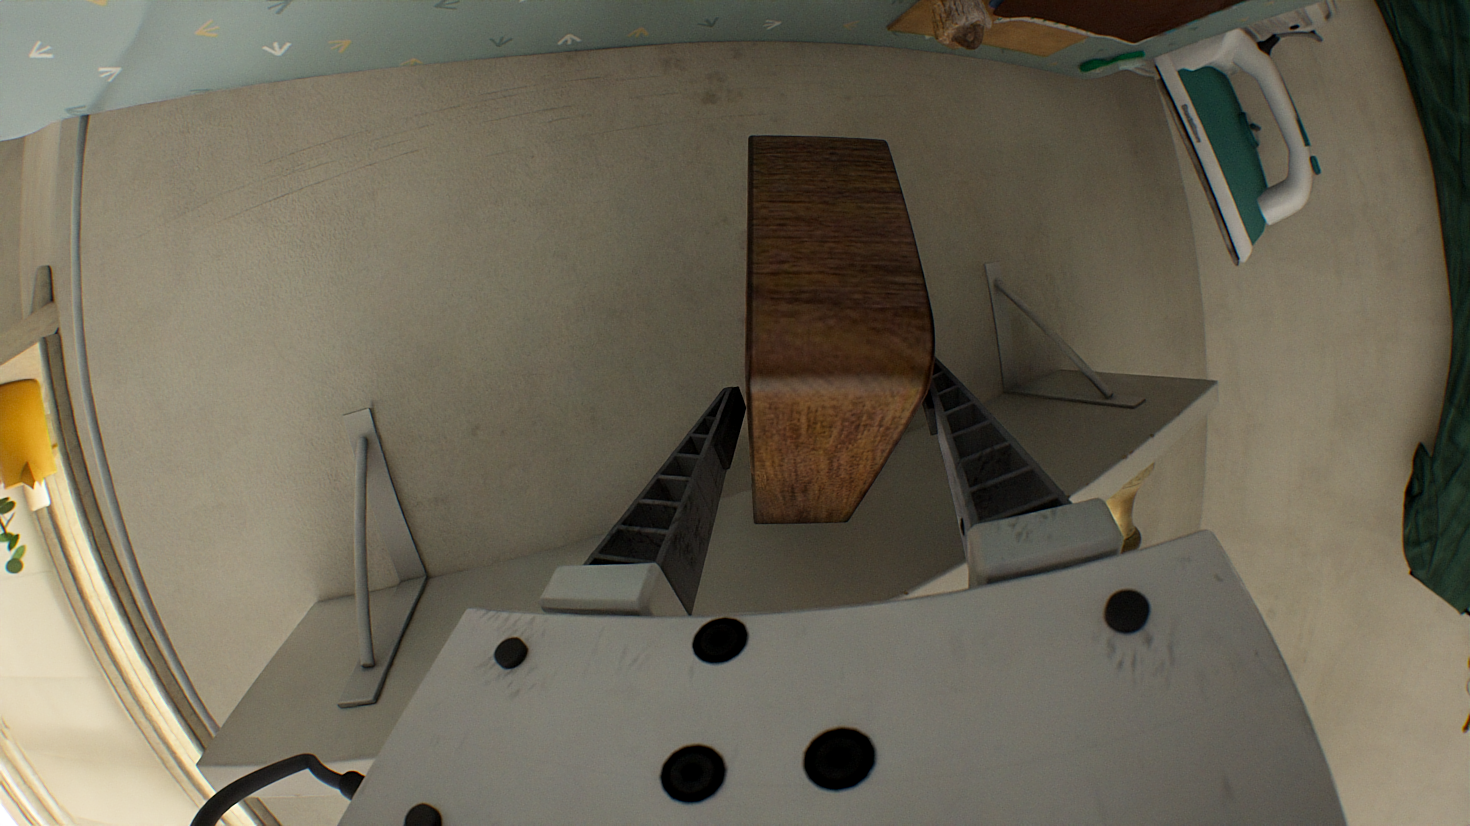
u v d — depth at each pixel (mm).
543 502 345
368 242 299
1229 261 556
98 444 135
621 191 349
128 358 237
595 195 344
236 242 266
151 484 247
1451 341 203
